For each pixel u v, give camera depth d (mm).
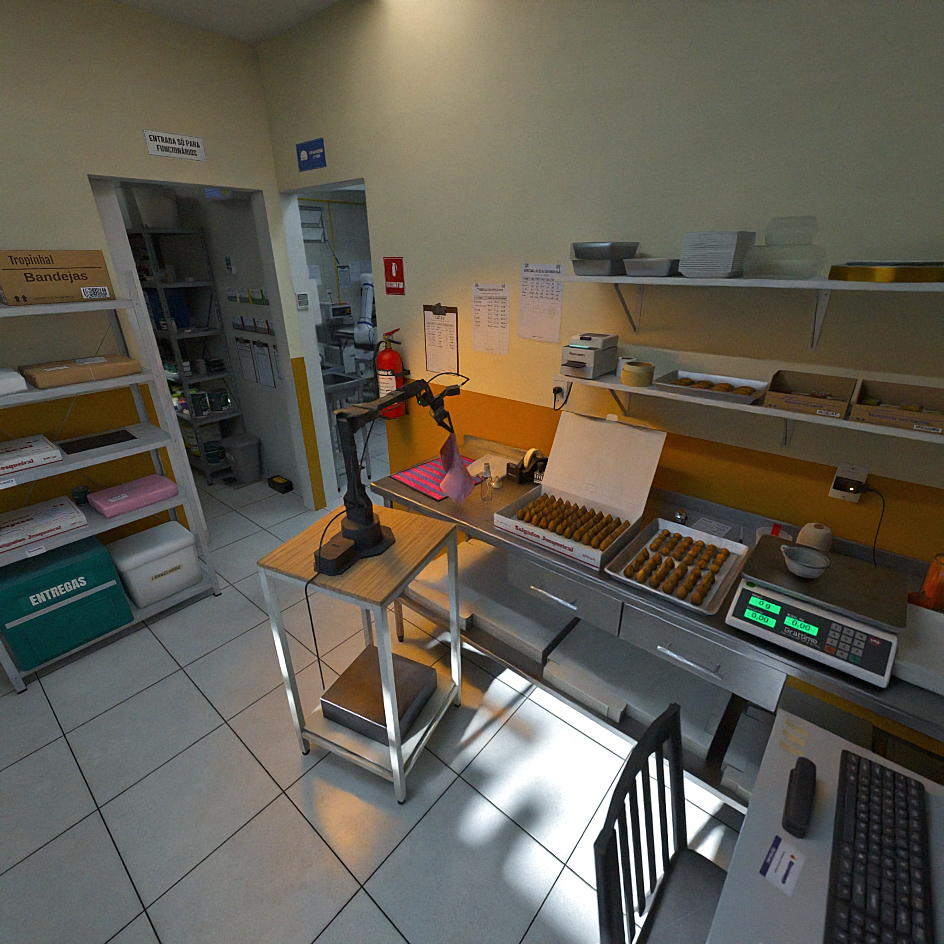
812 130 1301
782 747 1070
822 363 1450
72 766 1844
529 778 1785
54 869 1534
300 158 2649
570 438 1842
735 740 1542
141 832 1630
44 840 1611
